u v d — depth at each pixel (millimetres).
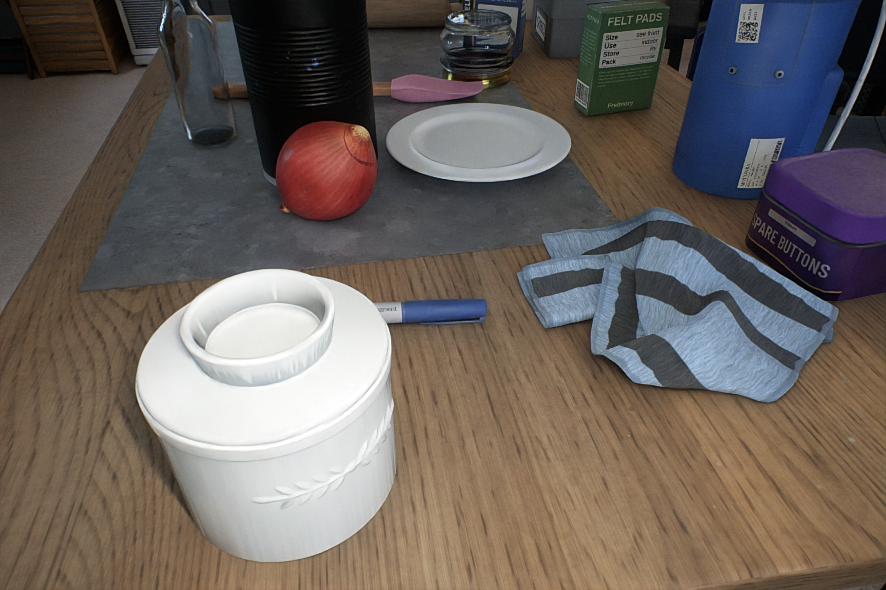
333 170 426
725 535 271
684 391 337
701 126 489
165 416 223
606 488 290
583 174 537
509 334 374
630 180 527
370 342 252
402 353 362
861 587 1021
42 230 1900
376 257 439
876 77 1278
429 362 356
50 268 434
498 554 265
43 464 305
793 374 338
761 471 297
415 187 519
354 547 268
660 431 316
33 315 394
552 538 270
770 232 418
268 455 220
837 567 263
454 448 308
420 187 519
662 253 379
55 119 2571
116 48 3031
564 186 518
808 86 446
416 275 423
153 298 406
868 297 399
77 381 348
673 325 365
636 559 263
